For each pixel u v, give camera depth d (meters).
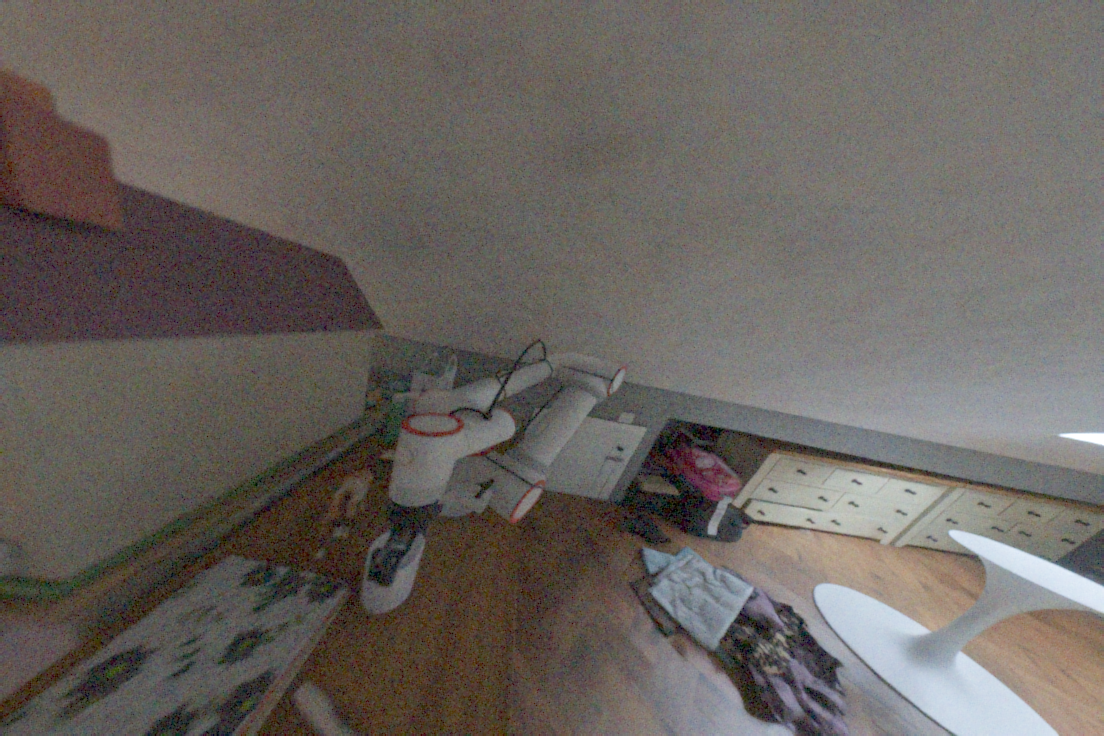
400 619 0.375
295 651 0.306
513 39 0.305
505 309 0.890
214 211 0.663
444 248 0.655
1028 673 1.084
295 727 0.267
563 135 0.386
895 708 0.866
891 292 0.560
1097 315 0.531
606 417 1.481
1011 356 0.695
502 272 0.707
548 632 0.879
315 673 0.307
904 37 0.261
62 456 0.273
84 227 0.281
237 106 0.421
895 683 0.930
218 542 0.454
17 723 0.228
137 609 0.330
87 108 0.464
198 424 0.388
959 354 0.722
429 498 0.325
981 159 0.337
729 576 1.113
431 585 0.428
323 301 0.577
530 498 0.509
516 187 0.474
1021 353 0.677
